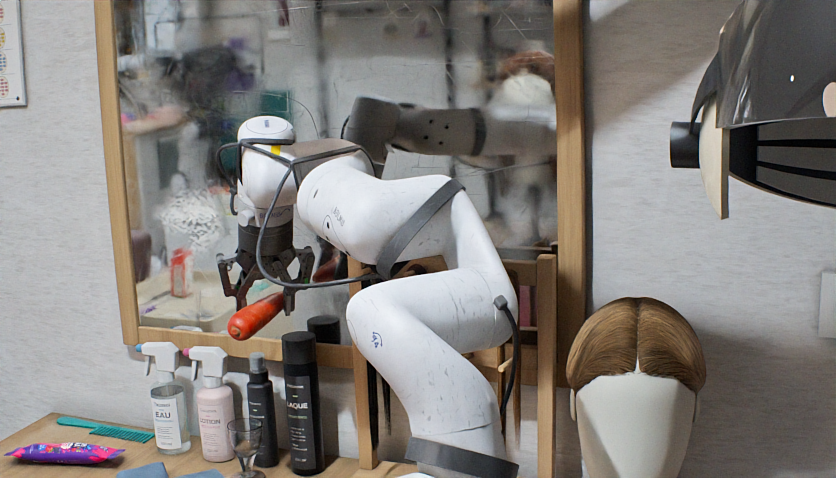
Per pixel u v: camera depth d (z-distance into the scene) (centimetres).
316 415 158.3
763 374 138.7
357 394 154.7
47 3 167.9
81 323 180.5
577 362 124.3
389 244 104.7
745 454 142.2
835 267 131.8
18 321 186.3
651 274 141.5
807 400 137.1
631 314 123.5
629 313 123.6
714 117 70.0
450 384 94.7
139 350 167.3
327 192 110.5
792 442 139.2
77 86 169.3
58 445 164.9
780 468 140.7
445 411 94.7
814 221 131.6
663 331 120.9
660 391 119.2
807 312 134.6
